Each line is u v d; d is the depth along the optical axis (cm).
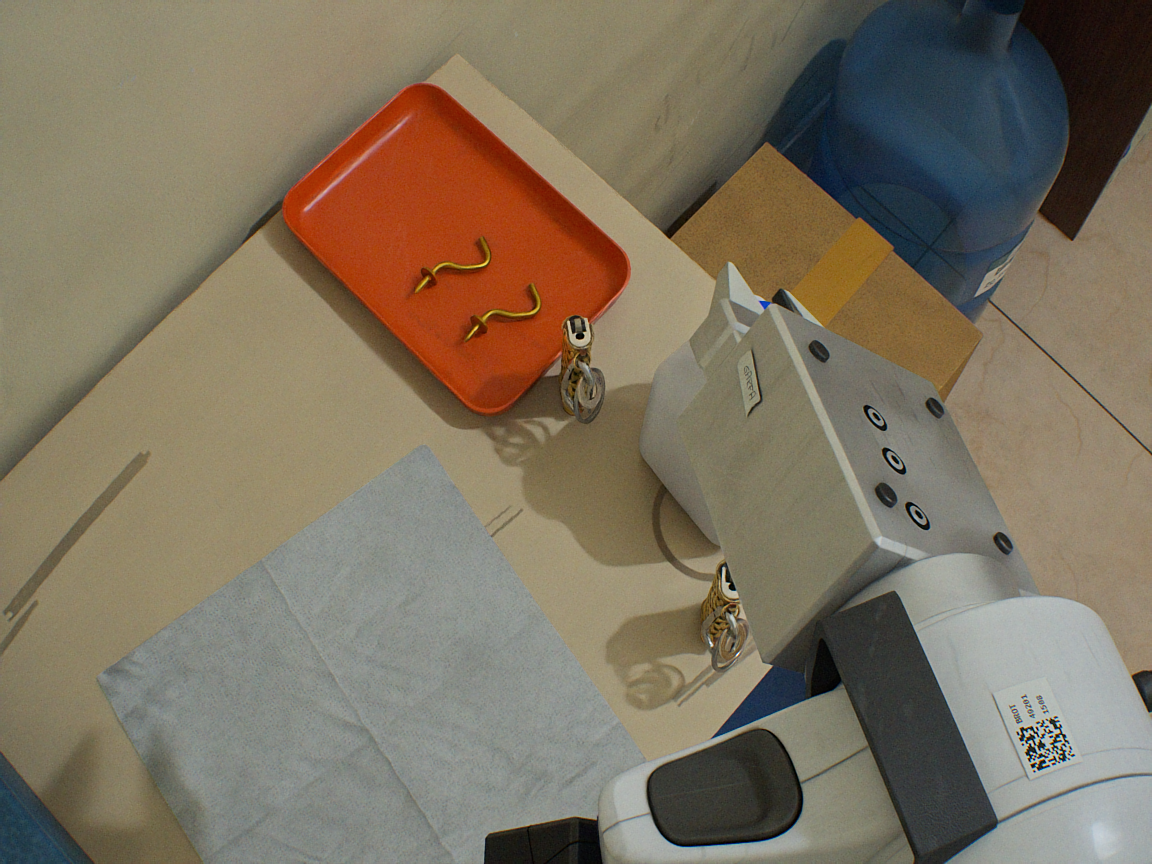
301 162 86.4
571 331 74.1
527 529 78.0
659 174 140.7
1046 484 163.1
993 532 35.6
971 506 35.8
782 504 34.1
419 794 72.2
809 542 33.0
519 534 77.9
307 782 72.2
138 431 79.3
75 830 70.5
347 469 78.9
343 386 80.8
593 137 121.2
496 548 77.5
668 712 74.5
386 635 75.4
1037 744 26.7
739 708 36.7
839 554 32.1
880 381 37.4
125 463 78.5
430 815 71.8
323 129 86.0
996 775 26.6
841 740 28.5
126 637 74.7
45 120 64.1
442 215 85.0
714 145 148.5
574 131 117.2
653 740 73.9
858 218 144.5
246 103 77.5
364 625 75.5
